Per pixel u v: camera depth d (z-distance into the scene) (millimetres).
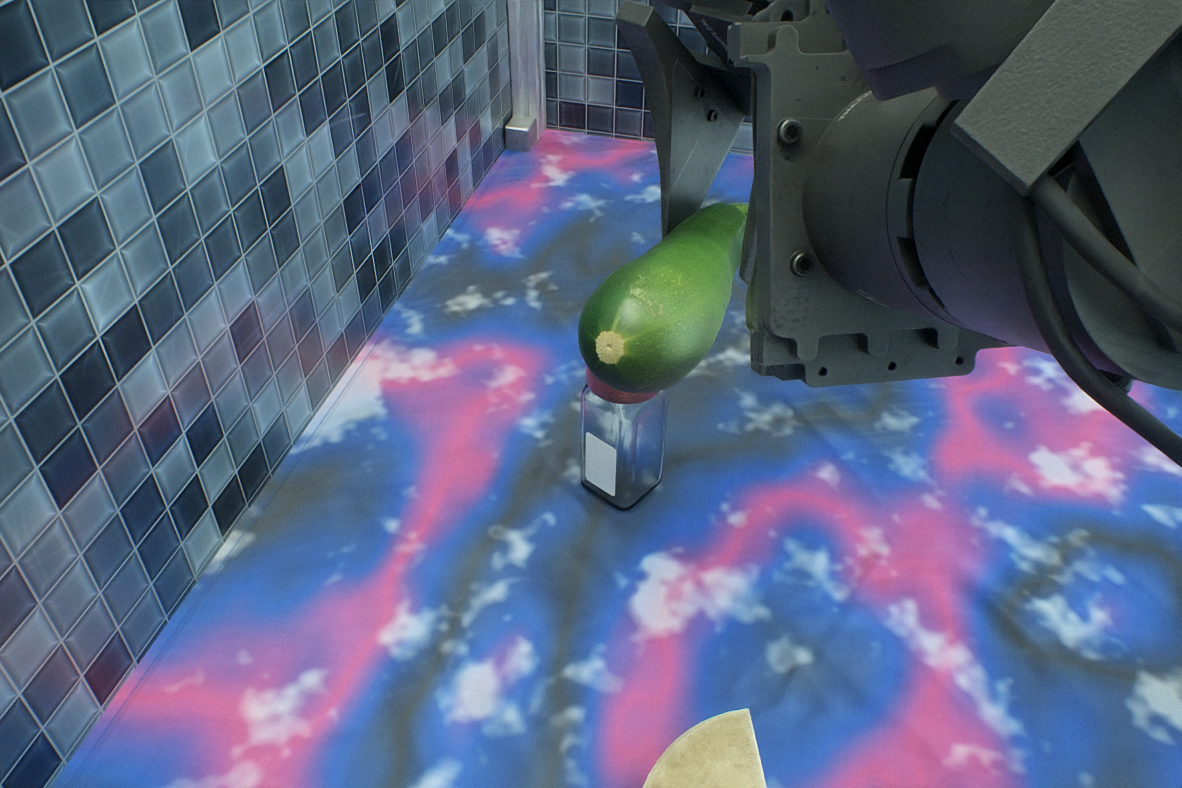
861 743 540
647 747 537
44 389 461
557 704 556
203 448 599
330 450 708
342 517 660
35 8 417
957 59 148
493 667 573
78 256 467
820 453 712
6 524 453
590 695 560
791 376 270
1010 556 642
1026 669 577
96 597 525
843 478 693
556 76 1056
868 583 623
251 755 530
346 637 588
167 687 561
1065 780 525
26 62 418
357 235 752
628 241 925
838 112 245
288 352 680
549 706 555
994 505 676
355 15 689
